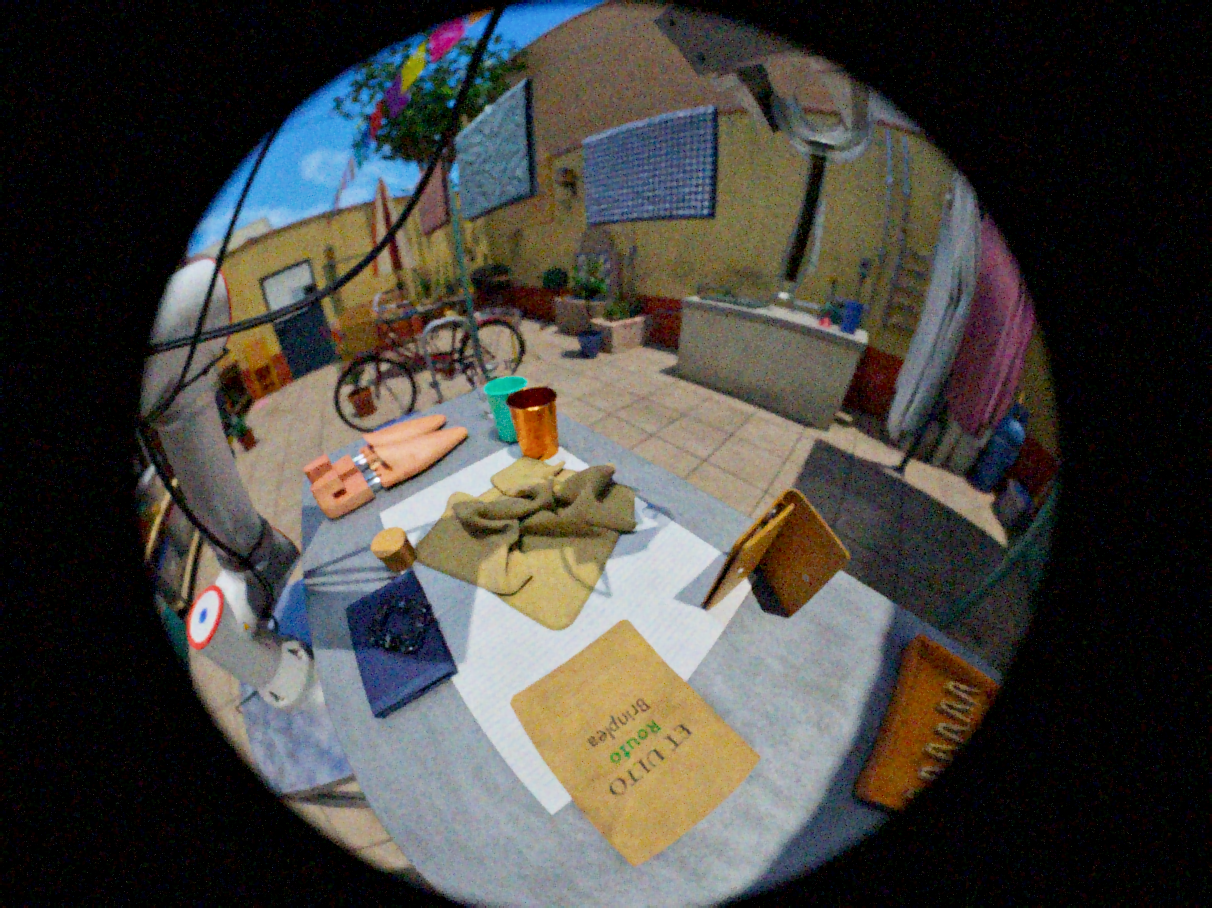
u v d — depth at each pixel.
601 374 2.845
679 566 0.306
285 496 1.503
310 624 0.231
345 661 0.209
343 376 1.627
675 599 0.275
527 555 0.316
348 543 0.328
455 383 2.834
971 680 0.111
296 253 2.832
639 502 0.385
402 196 3.570
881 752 0.109
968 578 0.838
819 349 1.747
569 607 0.271
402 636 0.224
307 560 0.299
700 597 0.275
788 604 0.249
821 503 1.393
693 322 2.398
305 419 2.461
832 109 0.958
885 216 1.300
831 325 1.822
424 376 3.088
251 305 2.625
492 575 0.288
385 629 0.227
